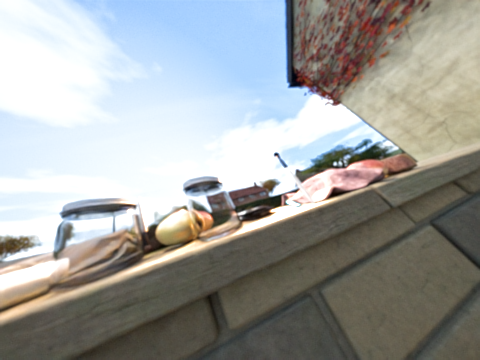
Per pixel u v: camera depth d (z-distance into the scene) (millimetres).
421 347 138
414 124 1493
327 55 1922
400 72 1435
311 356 121
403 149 1656
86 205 145
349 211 170
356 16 1494
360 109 1892
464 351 136
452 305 156
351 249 169
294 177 220
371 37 1522
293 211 187
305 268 151
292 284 142
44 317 92
